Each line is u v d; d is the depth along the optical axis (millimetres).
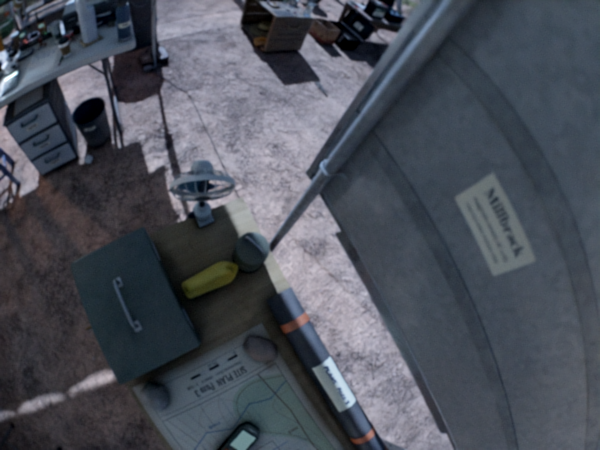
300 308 681
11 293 893
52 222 1146
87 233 1220
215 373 614
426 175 329
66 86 1447
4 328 796
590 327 153
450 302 365
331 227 1736
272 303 674
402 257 429
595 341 144
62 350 943
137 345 479
